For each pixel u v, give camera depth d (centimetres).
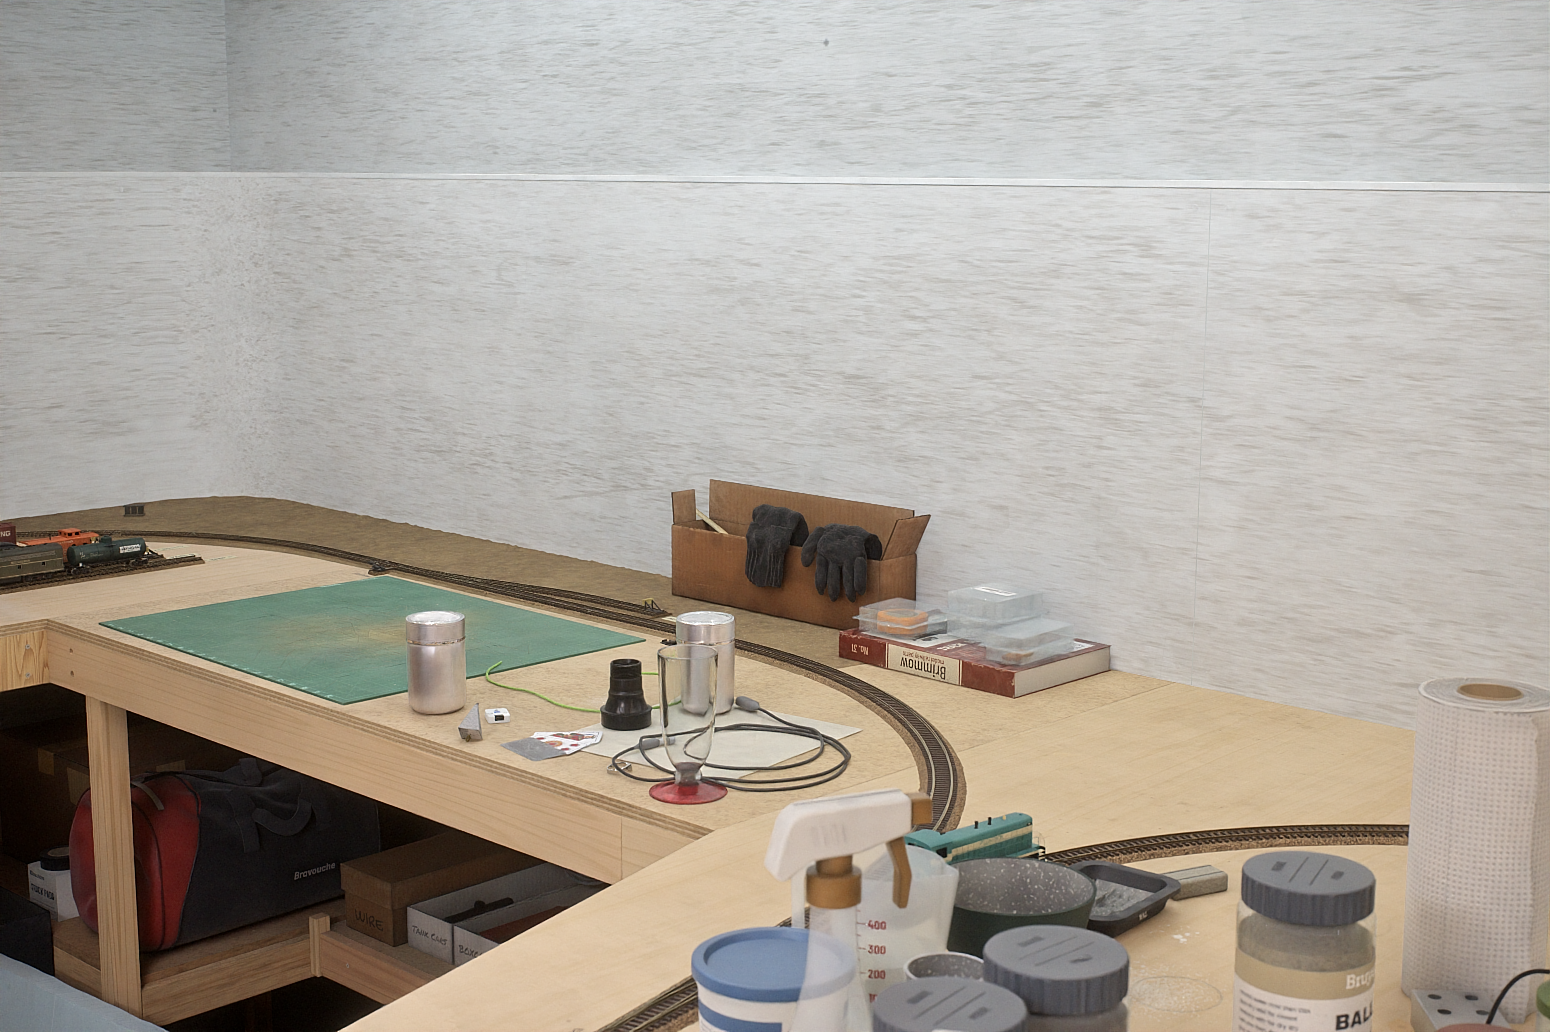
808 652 253.7
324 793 302.1
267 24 356.1
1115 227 238.3
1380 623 221.0
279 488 366.6
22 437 344.8
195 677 246.8
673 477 295.4
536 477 316.9
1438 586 215.9
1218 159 230.3
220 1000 287.6
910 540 261.6
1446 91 211.0
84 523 342.6
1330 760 208.8
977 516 257.6
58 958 294.5
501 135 316.2
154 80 356.7
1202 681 237.6
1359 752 211.7
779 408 279.2
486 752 210.5
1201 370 232.6
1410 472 216.5
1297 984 126.1
